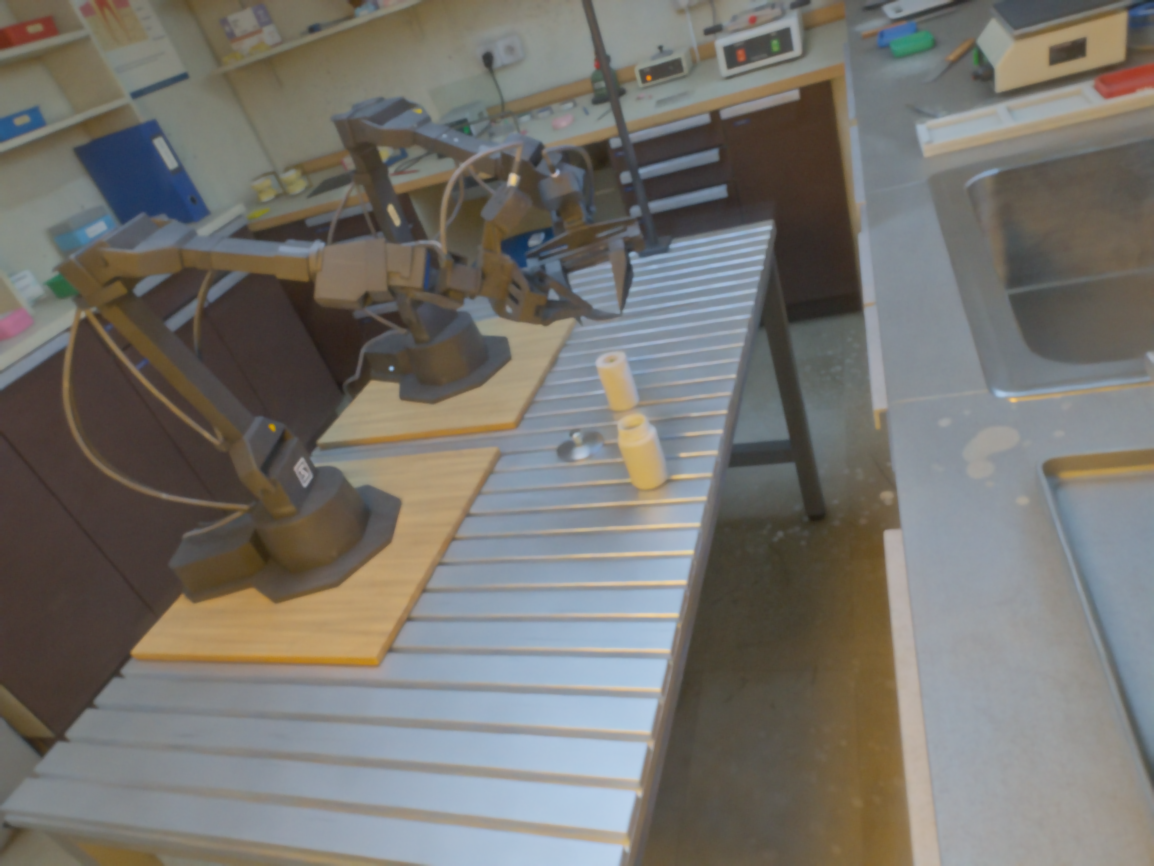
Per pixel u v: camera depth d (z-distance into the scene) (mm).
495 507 1044
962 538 558
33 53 2402
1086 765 412
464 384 1324
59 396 2066
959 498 589
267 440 986
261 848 730
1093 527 527
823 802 1361
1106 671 426
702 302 1356
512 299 925
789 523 1941
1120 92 1071
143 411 2287
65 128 2591
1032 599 501
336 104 3233
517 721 746
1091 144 1015
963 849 397
